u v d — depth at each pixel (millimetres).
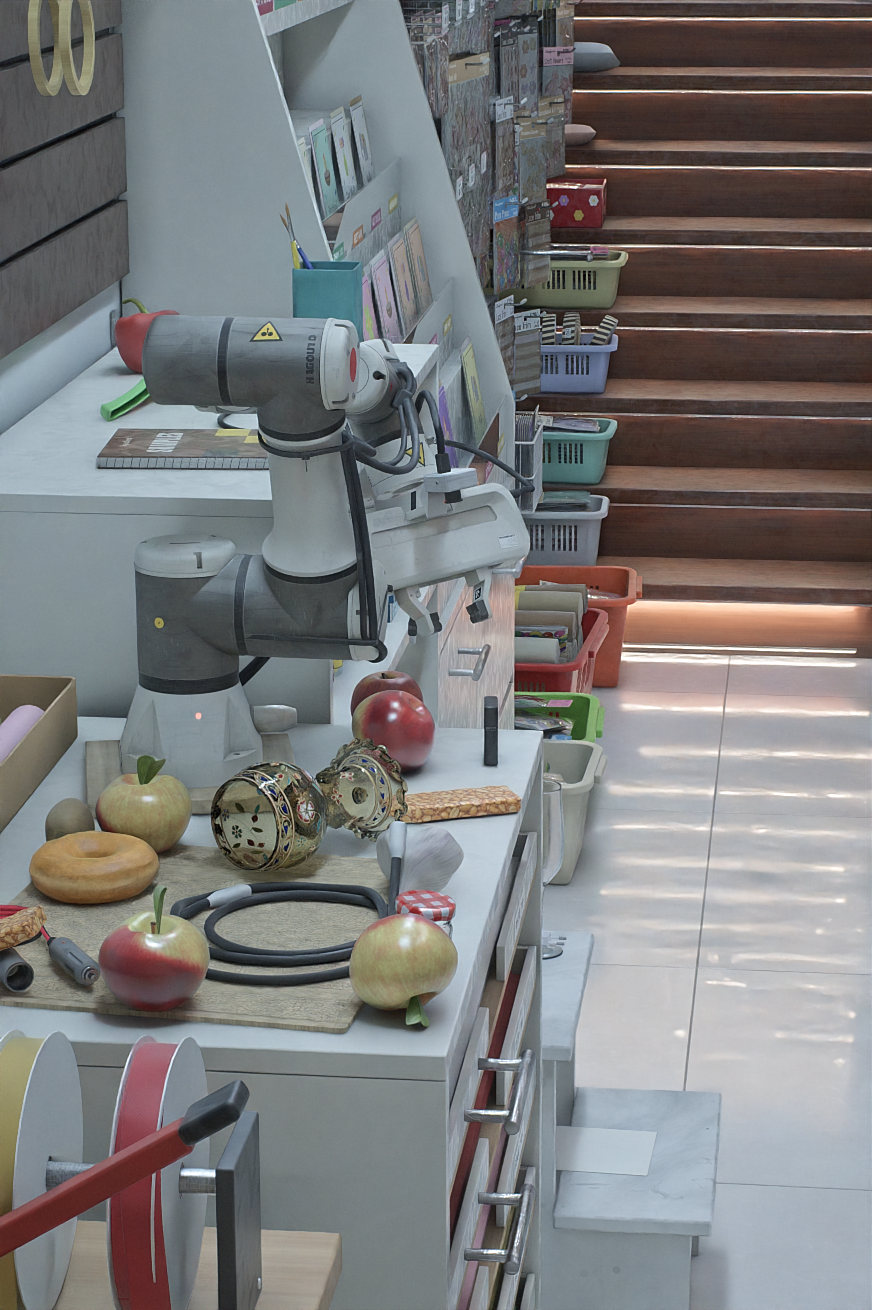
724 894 5281
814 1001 4806
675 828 5624
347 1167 2202
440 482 2788
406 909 2295
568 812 5274
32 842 2623
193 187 3786
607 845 5533
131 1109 1885
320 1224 2216
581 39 7947
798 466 7083
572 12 7636
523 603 6266
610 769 5971
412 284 4880
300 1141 2201
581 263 7212
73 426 3285
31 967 2269
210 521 2947
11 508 2967
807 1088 4480
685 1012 4764
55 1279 1981
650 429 7101
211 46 3738
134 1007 2228
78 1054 2204
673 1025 4713
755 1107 4415
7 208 3214
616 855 5480
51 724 2806
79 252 3537
